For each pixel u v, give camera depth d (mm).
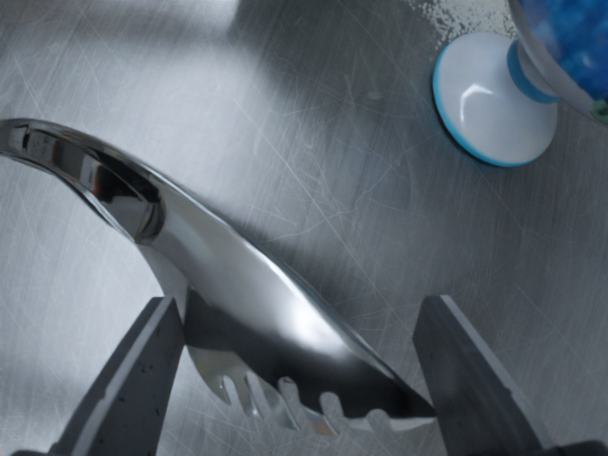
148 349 78
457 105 162
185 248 99
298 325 87
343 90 173
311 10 175
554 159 179
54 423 150
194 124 166
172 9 170
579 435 168
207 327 97
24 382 150
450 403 76
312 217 167
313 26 174
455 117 164
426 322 95
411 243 169
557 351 171
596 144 182
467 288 170
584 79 80
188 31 170
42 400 150
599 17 65
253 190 166
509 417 54
